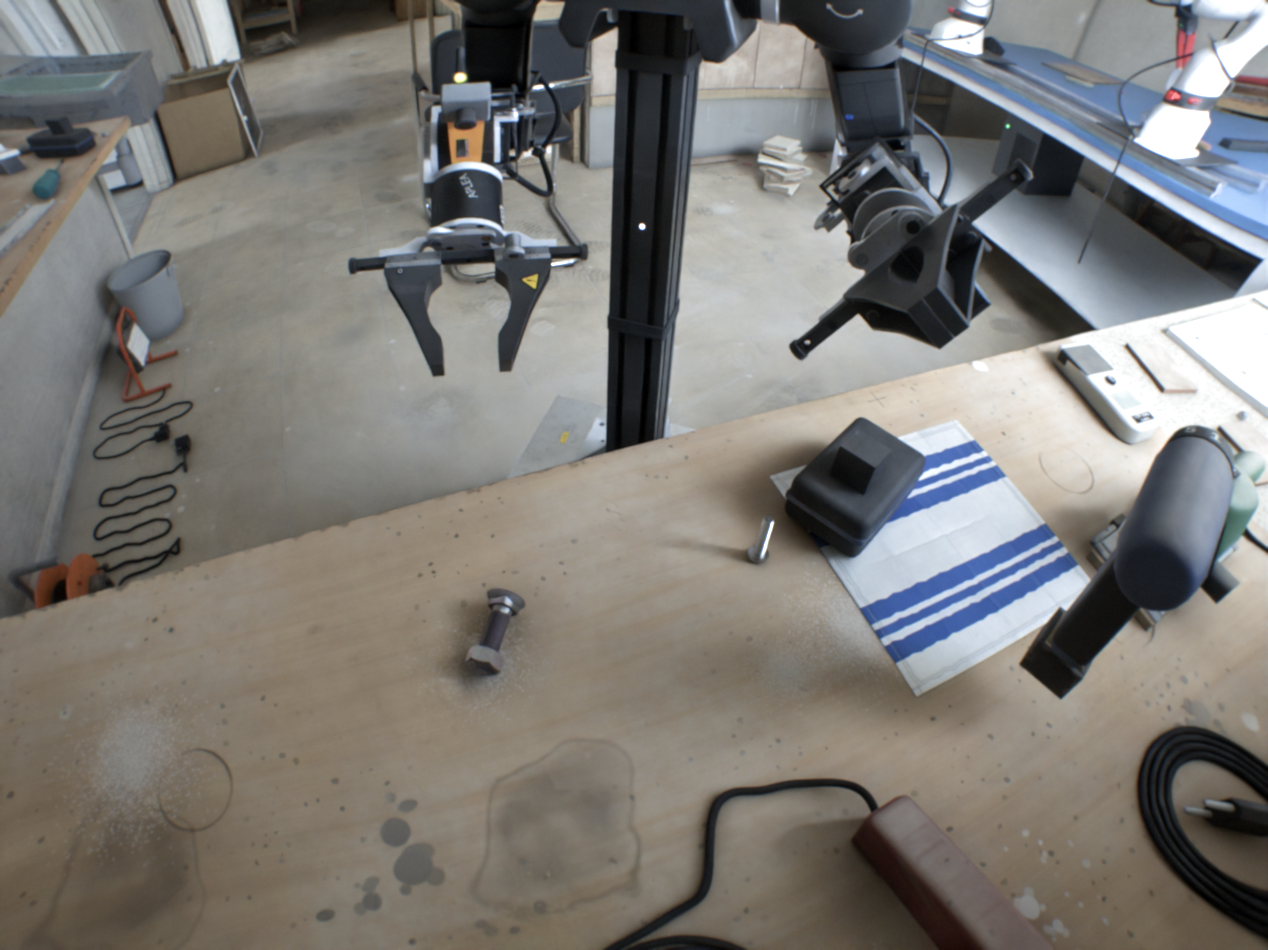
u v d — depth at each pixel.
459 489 1.616
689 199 2.684
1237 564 0.533
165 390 1.813
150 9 2.902
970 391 0.680
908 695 0.452
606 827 0.389
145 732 0.395
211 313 2.100
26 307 1.462
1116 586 0.335
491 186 0.495
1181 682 0.449
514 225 2.483
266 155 3.107
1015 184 0.322
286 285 2.205
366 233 2.447
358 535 0.527
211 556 1.443
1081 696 0.446
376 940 0.328
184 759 0.387
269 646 0.455
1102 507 0.578
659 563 0.523
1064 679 0.389
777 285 2.268
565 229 2.426
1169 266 2.288
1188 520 0.269
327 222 2.521
